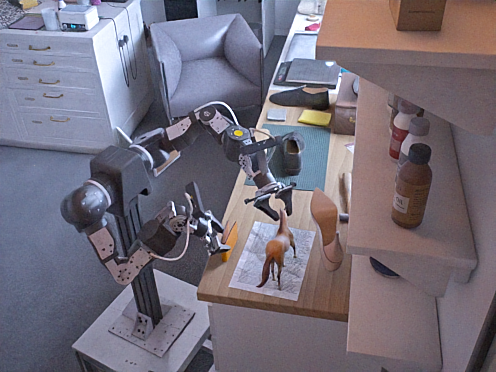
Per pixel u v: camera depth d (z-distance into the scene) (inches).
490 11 25.01
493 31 23.02
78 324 99.65
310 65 103.42
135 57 148.52
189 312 77.72
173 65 134.38
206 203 127.60
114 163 57.80
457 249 28.53
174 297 80.61
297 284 60.28
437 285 31.11
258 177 57.98
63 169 141.15
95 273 110.13
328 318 57.74
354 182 33.62
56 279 109.11
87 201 54.61
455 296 32.37
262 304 58.64
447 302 34.41
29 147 150.28
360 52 22.23
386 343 35.14
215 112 62.69
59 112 137.67
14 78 134.28
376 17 24.85
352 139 84.58
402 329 36.00
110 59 133.36
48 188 134.52
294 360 63.96
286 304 58.04
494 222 25.79
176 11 205.15
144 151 61.83
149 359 71.94
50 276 109.85
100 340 74.69
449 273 30.34
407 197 28.58
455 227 29.93
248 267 62.67
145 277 69.73
